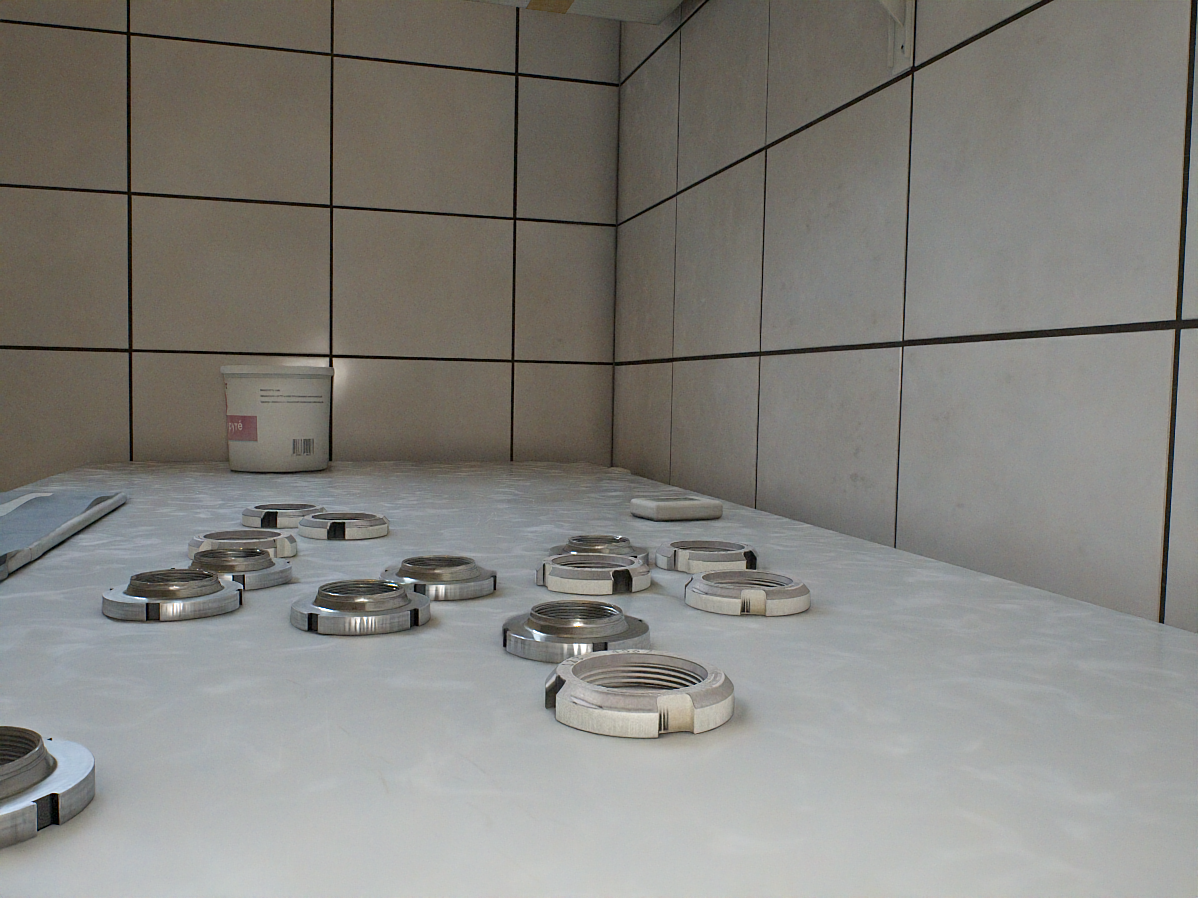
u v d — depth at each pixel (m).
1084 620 0.456
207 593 0.438
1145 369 0.525
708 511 0.793
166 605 0.419
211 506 0.813
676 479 1.208
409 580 0.480
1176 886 0.206
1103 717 0.317
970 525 0.666
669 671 0.336
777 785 0.257
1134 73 0.532
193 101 1.283
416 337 1.382
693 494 0.989
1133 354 0.533
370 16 1.337
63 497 0.768
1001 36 0.636
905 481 0.740
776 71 0.947
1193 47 0.497
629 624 0.399
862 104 0.799
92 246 1.262
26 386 1.252
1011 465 0.627
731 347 1.049
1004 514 0.633
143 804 0.237
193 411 1.308
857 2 0.805
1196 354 0.494
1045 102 0.597
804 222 0.894
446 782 0.254
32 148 1.236
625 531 0.718
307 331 1.342
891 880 0.207
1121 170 0.541
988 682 0.354
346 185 1.343
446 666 0.361
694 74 1.153
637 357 1.355
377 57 1.343
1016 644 0.409
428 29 1.359
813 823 0.234
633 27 1.374
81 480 1.002
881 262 0.772
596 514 0.813
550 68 1.409
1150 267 0.522
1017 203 0.622
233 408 1.131
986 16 0.650
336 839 0.221
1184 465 0.501
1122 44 0.540
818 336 0.868
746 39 1.013
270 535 0.605
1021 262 0.618
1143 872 0.212
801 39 0.898
